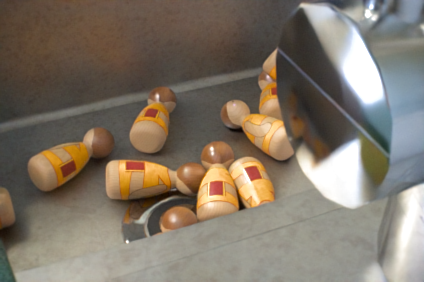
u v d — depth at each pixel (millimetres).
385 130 80
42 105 435
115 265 143
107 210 369
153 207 372
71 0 399
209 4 445
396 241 134
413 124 80
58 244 345
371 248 148
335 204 161
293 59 99
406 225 128
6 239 346
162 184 369
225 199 347
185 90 474
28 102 429
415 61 80
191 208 368
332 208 160
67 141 420
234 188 359
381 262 142
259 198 355
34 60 412
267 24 477
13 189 380
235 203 350
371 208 160
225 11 454
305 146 102
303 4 92
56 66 422
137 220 361
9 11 384
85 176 392
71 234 352
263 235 151
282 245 149
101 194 380
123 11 420
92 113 447
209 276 140
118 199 377
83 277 139
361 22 81
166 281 139
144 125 399
